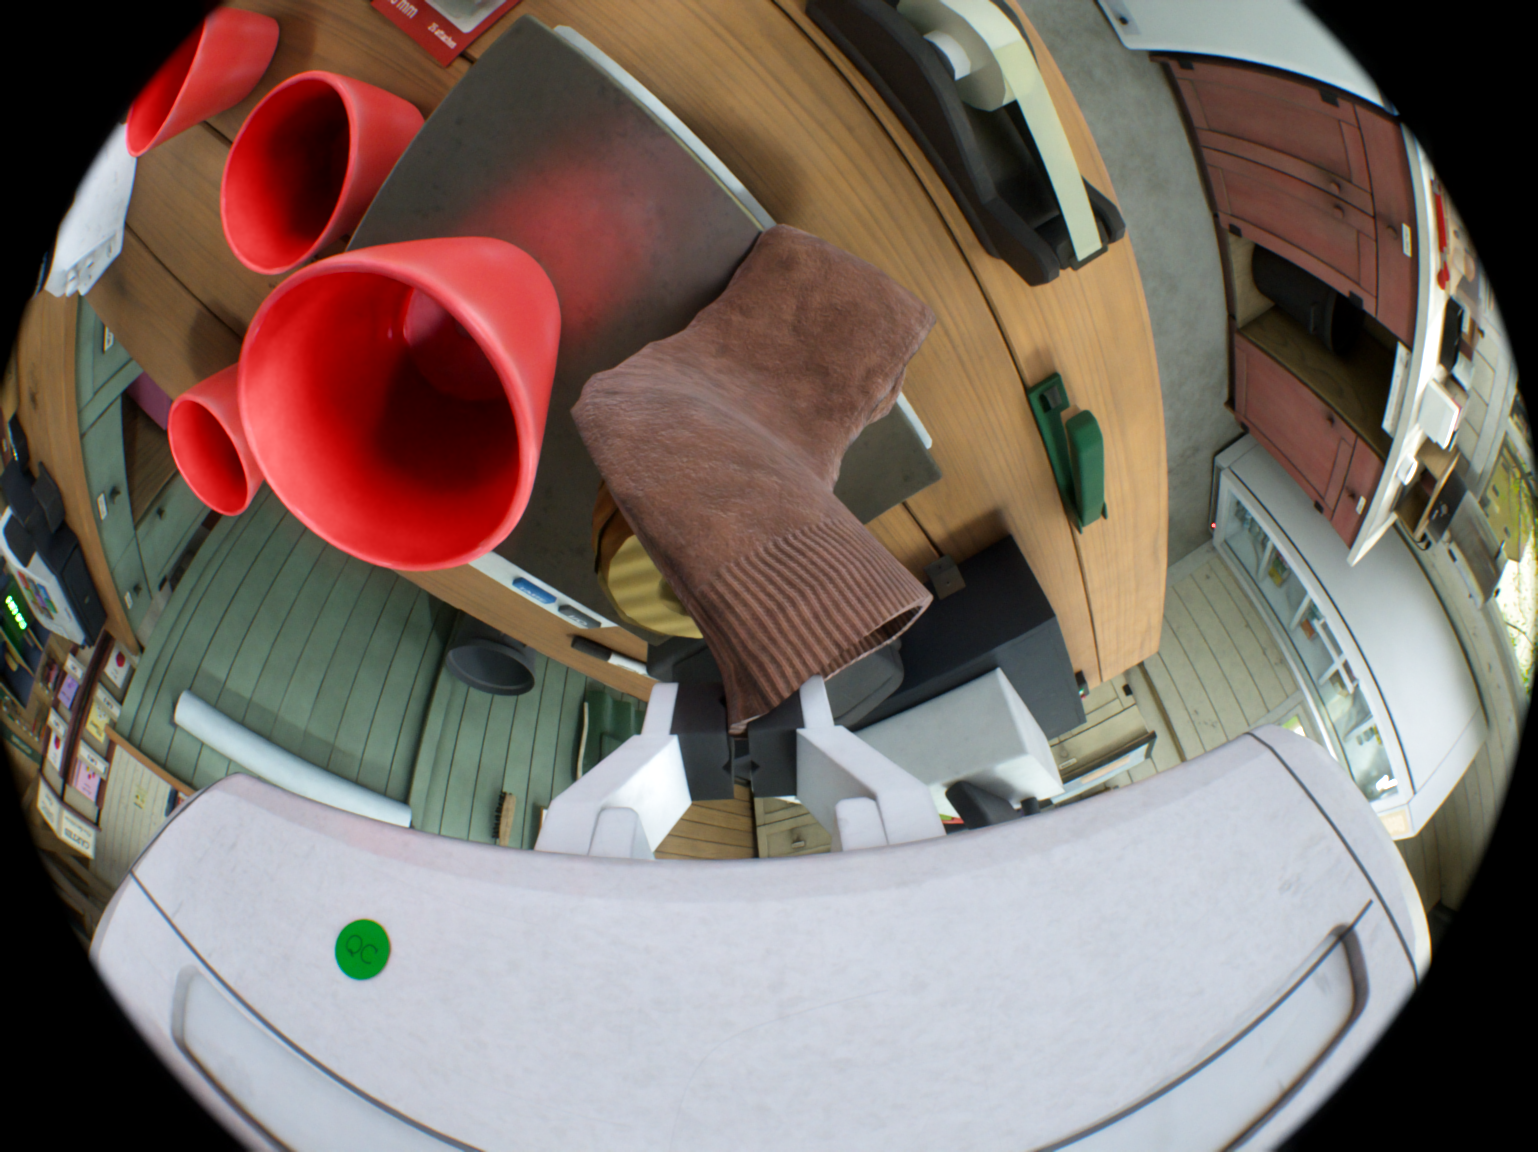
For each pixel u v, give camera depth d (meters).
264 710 0.886
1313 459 0.849
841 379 0.160
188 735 0.603
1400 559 0.636
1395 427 0.383
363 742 1.151
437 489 0.154
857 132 0.194
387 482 0.145
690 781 0.082
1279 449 1.043
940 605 0.460
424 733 1.331
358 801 0.952
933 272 0.260
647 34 0.140
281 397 0.097
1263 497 1.263
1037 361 0.308
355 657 1.262
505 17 0.110
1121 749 1.505
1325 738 0.971
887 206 0.229
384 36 0.087
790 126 0.191
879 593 0.090
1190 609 1.930
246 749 0.714
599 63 0.108
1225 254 0.843
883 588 0.091
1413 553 0.588
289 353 0.091
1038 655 0.422
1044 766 0.423
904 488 0.258
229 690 0.796
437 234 0.134
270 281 0.178
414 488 0.151
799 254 0.153
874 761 0.068
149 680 0.526
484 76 0.090
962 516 0.422
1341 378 0.624
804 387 0.159
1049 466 0.384
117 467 0.293
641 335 0.184
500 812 1.393
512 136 0.113
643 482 0.091
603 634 0.503
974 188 0.188
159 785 1.884
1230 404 1.293
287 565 1.139
